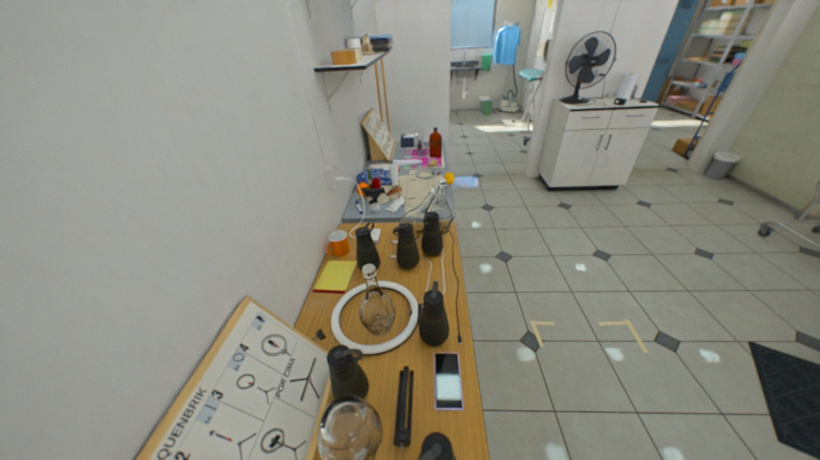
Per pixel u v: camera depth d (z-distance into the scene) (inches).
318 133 47.31
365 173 72.30
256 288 30.41
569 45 107.84
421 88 118.37
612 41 106.65
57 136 14.37
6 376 12.51
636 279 83.48
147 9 19.12
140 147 18.49
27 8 13.38
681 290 79.41
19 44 13.10
